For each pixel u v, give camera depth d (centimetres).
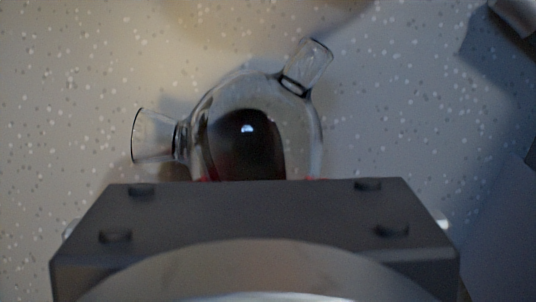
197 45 24.4
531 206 20.3
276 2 23.9
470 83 23.8
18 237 26.2
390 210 13.9
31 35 24.9
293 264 8.9
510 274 19.7
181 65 24.6
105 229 12.7
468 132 24.1
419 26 23.6
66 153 25.5
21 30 24.9
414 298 9.1
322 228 13.0
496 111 23.9
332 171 24.7
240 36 24.2
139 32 24.5
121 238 12.5
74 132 25.3
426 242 12.0
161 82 24.7
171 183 16.6
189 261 9.2
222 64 24.4
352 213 13.8
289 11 23.9
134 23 24.5
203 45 24.4
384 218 13.4
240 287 8.2
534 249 18.8
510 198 22.2
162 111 24.9
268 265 8.9
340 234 12.6
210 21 24.2
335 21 23.9
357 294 8.3
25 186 25.9
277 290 8.1
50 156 25.6
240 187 16.1
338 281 8.6
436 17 23.5
